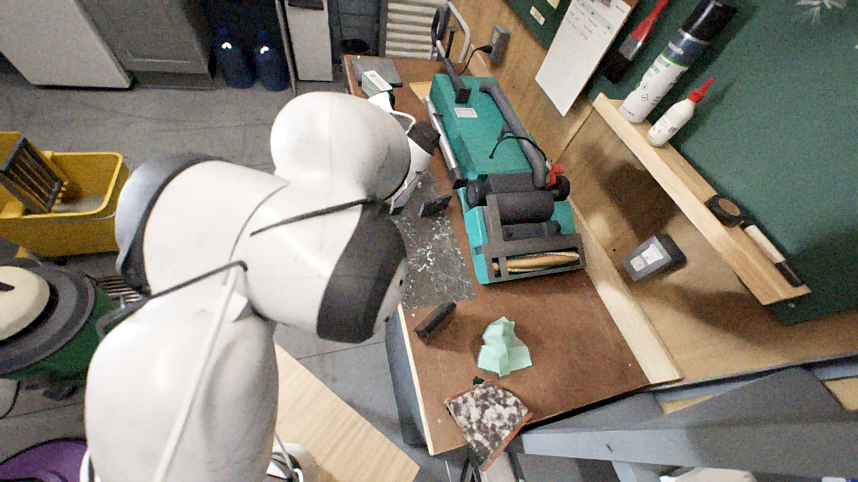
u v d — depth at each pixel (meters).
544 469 0.668
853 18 0.434
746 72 0.550
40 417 1.194
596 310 0.898
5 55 1.878
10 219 1.200
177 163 0.206
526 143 0.933
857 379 0.484
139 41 2.010
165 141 2.043
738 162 0.576
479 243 0.833
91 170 1.476
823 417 0.228
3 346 0.905
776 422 0.248
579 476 0.674
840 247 0.471
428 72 1.453
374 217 0.222
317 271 0.195
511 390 0.727
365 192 0.254
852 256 0.461
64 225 1.290
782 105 0.512
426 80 1.411
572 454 0.486
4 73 2.085
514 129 0.974
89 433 0.165
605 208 0.894
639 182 0.785
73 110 2.035
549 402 0.728
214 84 2.446
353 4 2.582
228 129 2.211
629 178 0.810
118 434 0.156
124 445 0.158
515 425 0.643
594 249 0.927
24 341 0.925
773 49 0.514
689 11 0.620
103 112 2.075
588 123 0.914
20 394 1.219
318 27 2.375
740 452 0.268
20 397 1.214
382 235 0.217
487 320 0.813
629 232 0.830
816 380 0.516
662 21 0.670
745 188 0.571
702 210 0.552
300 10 2.257
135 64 2.108
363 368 1.516
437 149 1.157
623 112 0.699
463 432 0.627
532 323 0.834
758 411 0.464
